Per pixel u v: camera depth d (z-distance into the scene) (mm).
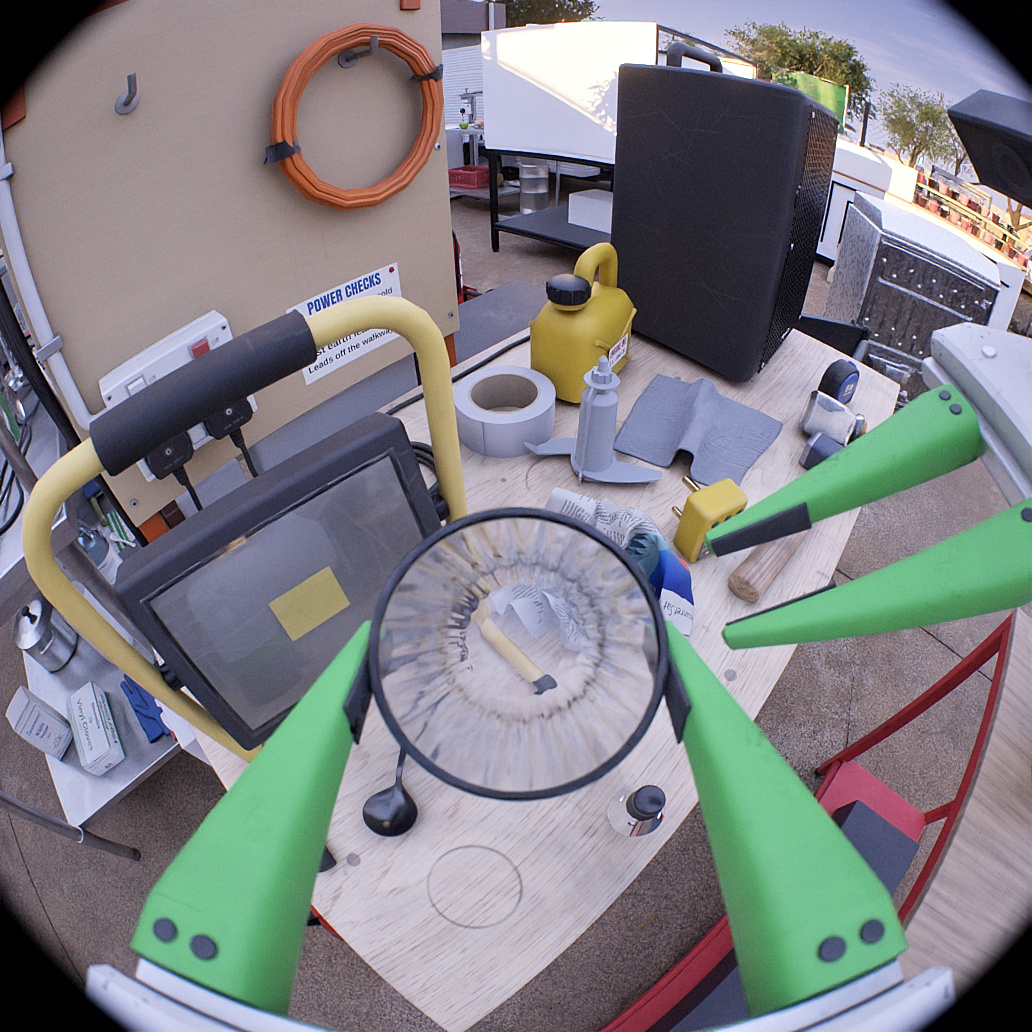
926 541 1544
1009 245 2110
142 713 889
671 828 307
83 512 1350
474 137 4034
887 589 100
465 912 267
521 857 297
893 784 972
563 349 573
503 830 311
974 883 250
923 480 122
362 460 261
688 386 663
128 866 788
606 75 1936
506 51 2148
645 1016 574
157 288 352
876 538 1566
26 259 217
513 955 244
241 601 236
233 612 234
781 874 52
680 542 470
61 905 594
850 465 127
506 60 2197
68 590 157
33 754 927
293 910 54
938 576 91
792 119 379
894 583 99
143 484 437
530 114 2393
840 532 490
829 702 1176
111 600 593
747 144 438
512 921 263
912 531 1581
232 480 580
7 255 202
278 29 266
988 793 322
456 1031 196
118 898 704
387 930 253
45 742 712
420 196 521
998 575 79
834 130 486
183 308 385
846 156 2796
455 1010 210
